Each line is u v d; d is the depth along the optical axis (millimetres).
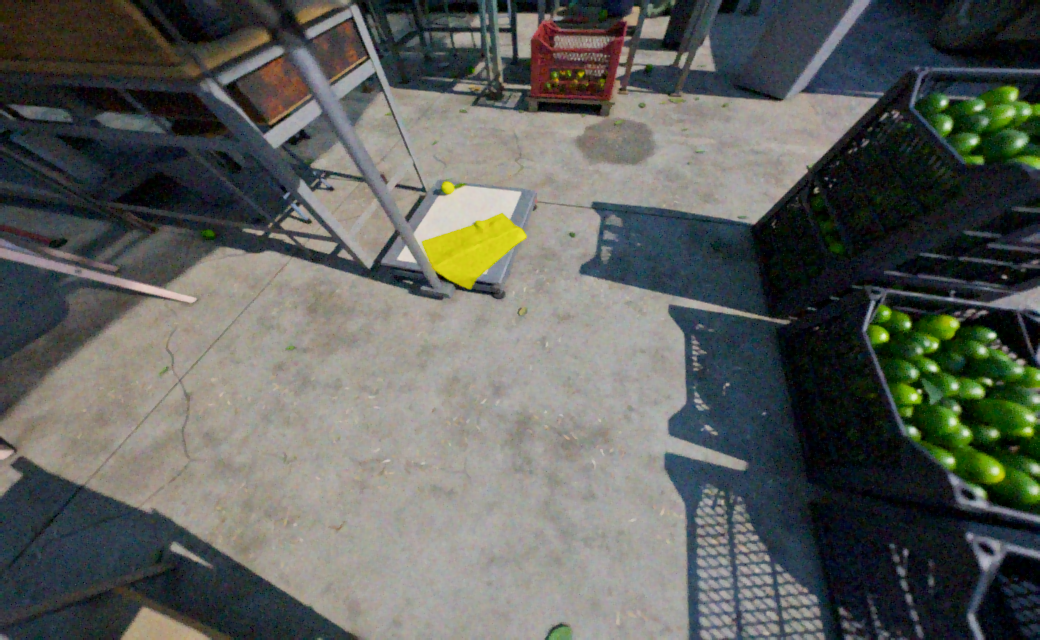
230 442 867
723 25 2577
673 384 888
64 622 670
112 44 524
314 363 994
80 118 1360
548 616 632
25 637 660
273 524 750
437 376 944
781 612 616
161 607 583
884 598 537
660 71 2125
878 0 2709
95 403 958
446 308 1088
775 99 1808
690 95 1898
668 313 1024
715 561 665
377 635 630
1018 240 570
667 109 1814
